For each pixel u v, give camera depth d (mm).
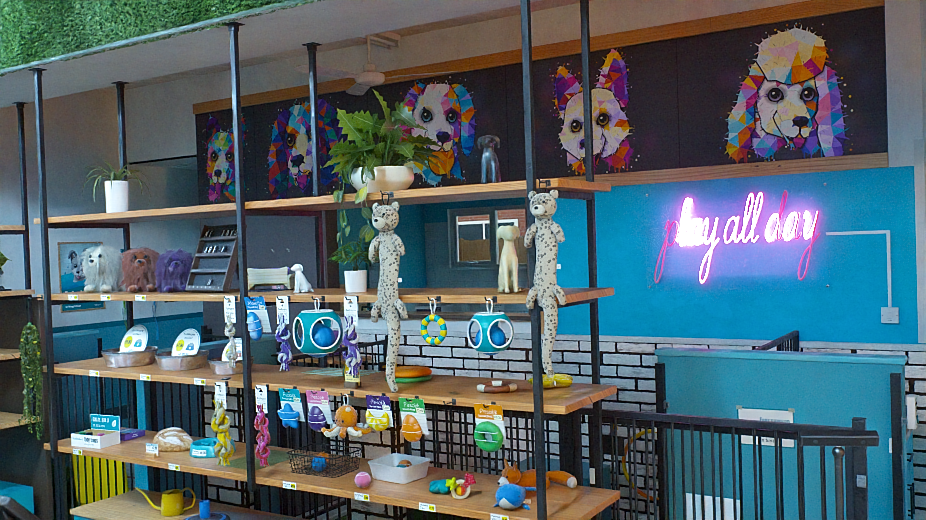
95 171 8079
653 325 5547
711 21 5256
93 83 4691
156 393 4822
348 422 3259
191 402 5055
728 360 4206
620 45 5567
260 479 3603
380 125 3332
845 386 3932
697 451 4302
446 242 10301
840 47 4902
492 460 6178
